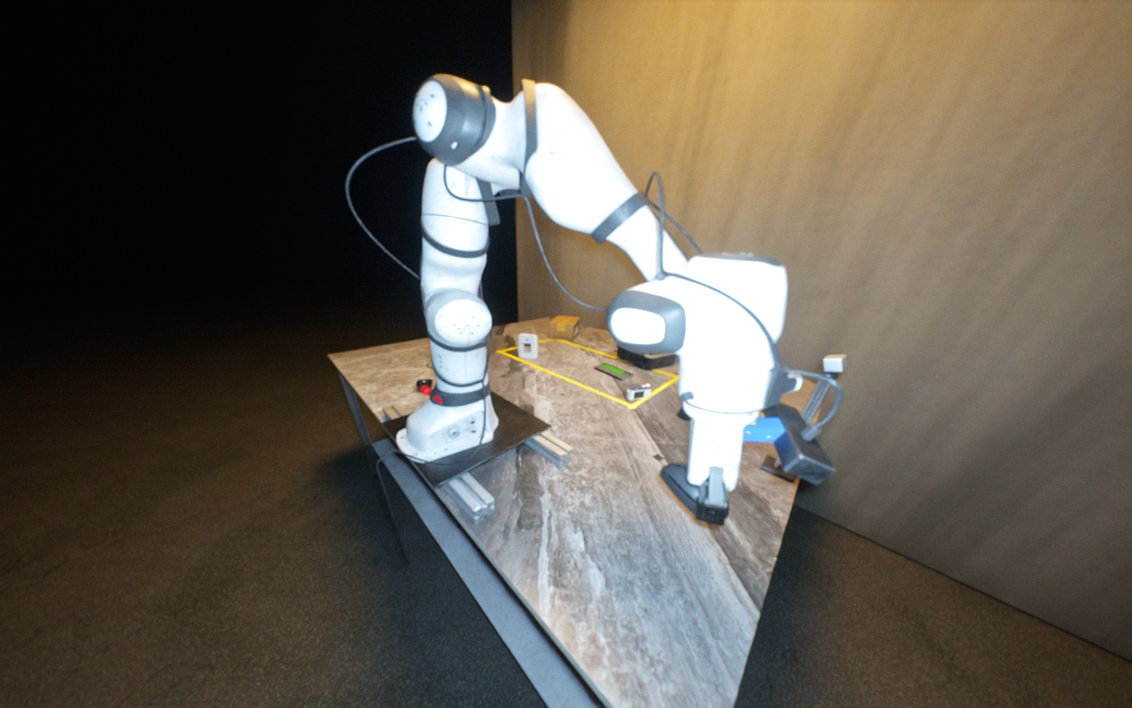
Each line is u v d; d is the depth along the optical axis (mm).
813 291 1170
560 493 568
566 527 499
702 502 332
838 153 1014
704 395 293
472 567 929
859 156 985
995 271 875
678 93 1274
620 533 491
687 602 397
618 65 1401
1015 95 774
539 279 2224
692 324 280
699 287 265
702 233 1376
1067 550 941
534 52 1679
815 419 870
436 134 355
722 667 335
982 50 786
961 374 978
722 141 1221
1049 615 1008
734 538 490
